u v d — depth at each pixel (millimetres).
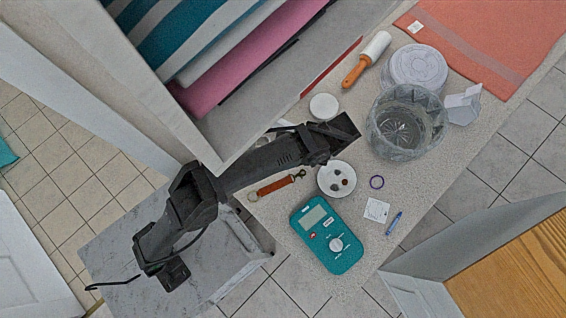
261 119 387
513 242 928
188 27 265
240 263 844
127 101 630
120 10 267
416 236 1697
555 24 979
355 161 891
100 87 558
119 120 630
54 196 1855
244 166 545
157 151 812
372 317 1597
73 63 489
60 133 1969
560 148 1795
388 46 990
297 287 1653
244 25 320
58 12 125
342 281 804
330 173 876
